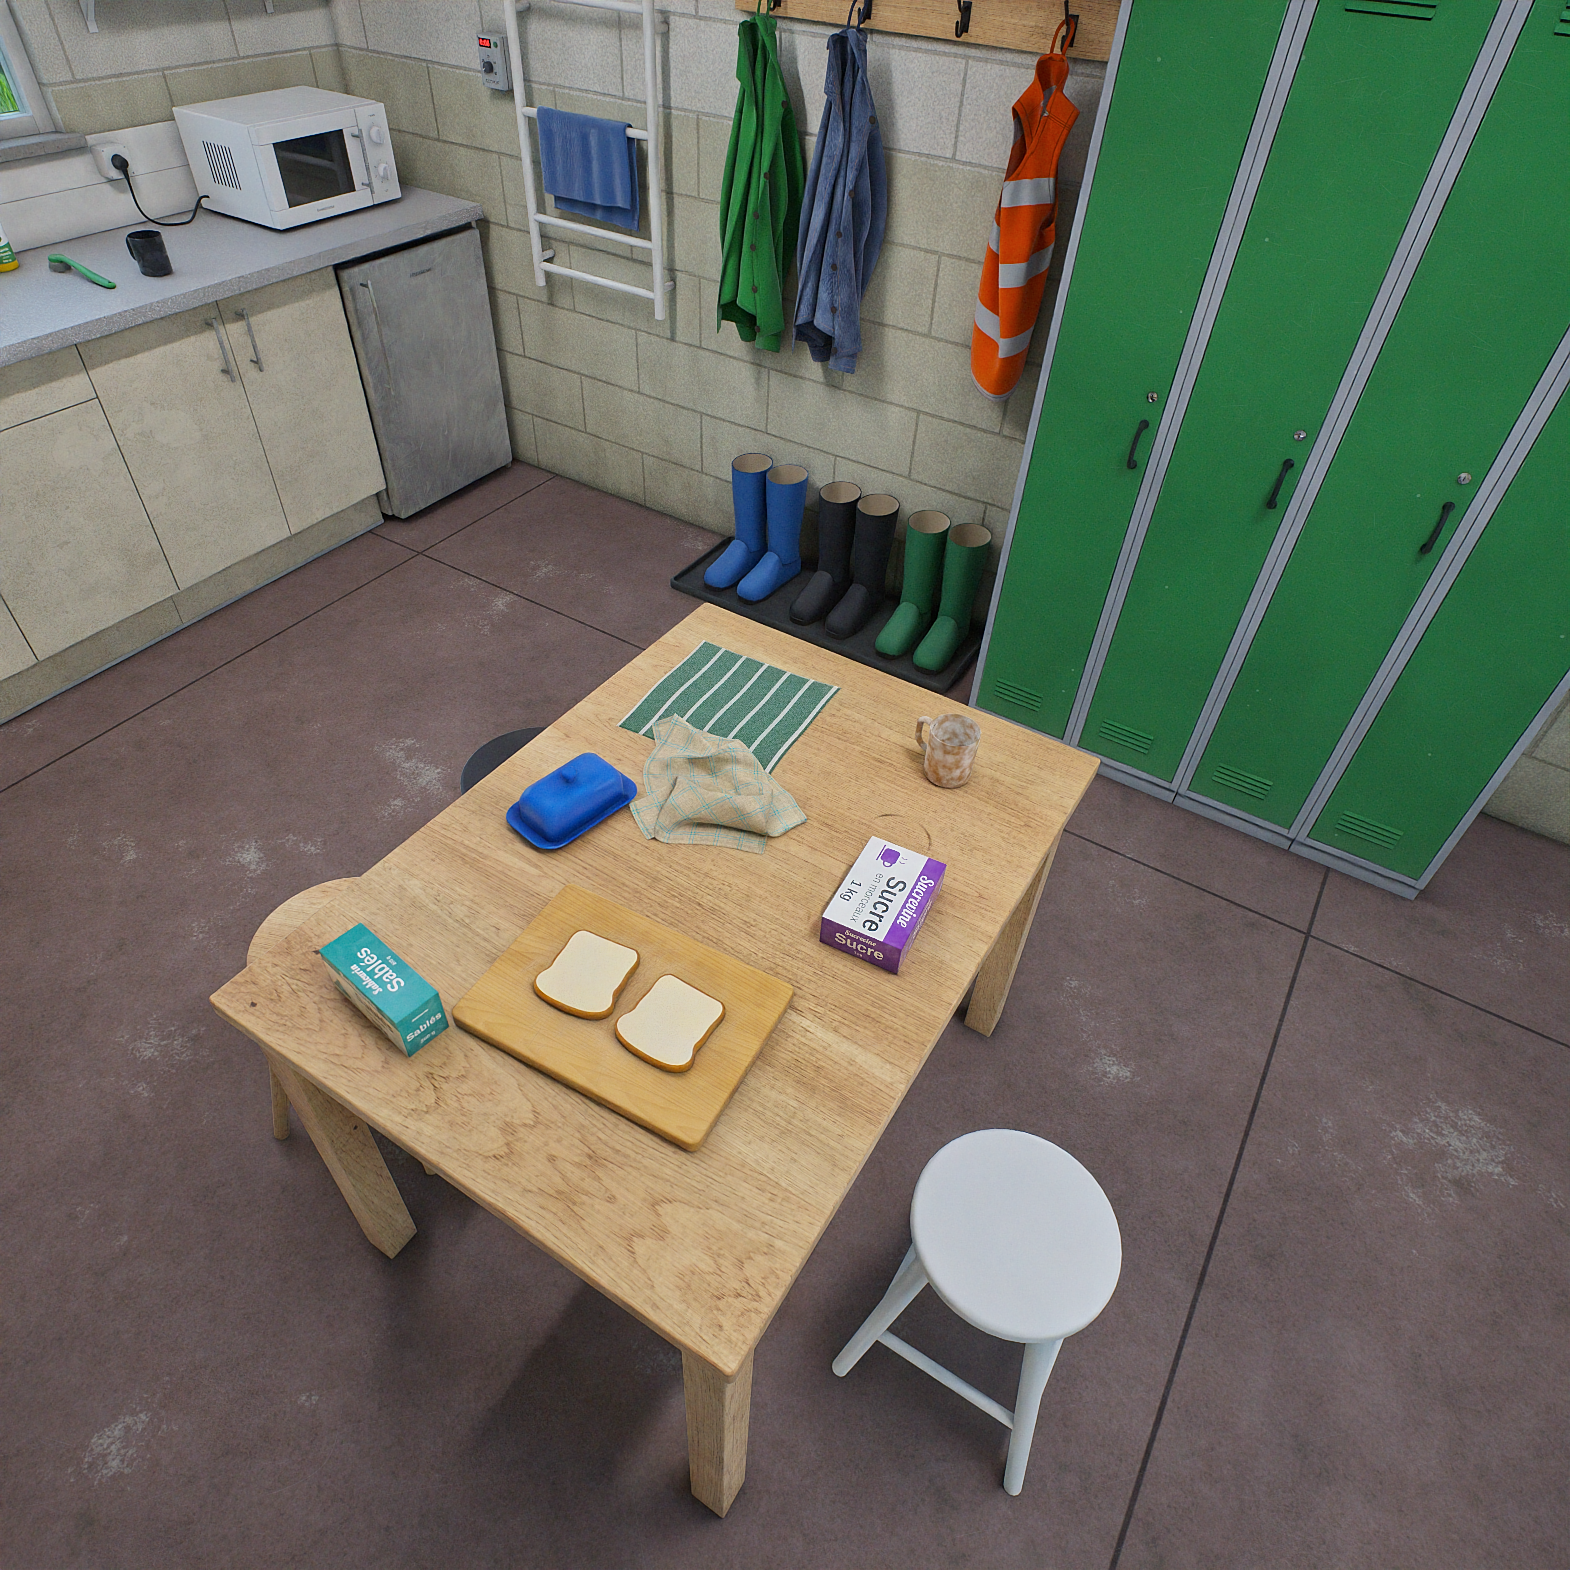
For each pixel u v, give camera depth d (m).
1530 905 2.509
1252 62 1.744
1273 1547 1.545
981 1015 2.140
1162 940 2.381
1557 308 1.716
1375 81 1.674
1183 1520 1.565
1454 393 1.860
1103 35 2.189
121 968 2.206
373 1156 1.614
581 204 3.086
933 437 2.967
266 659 3.003
